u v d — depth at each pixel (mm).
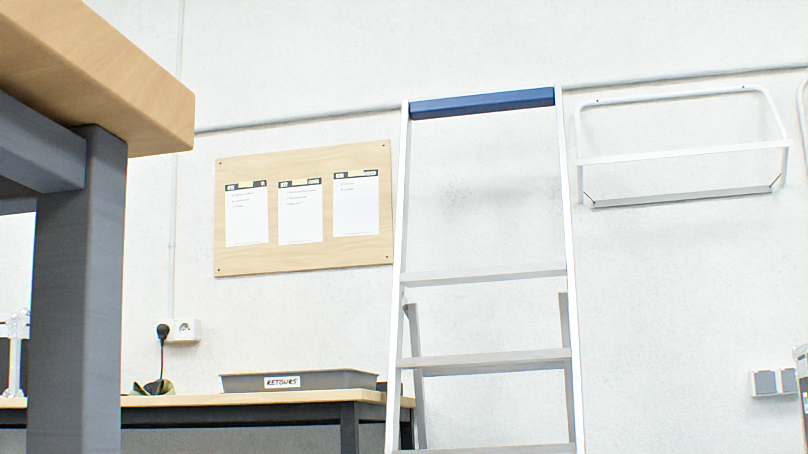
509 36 2910
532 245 2734
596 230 2703
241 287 2903
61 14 428
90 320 486
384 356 2751
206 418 2126
